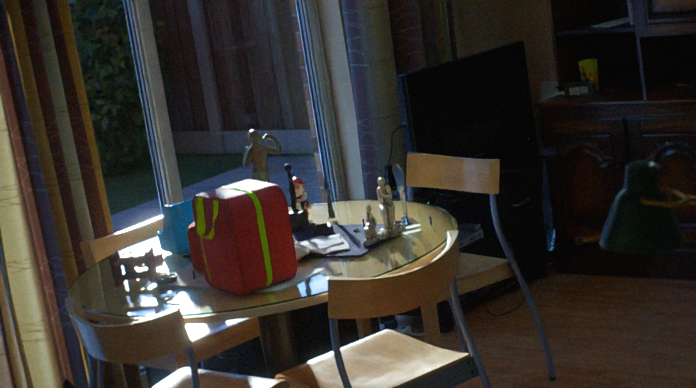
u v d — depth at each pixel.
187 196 10.149
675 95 6.678
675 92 6.741
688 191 6.668
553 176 7.083
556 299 6.817
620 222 2.673
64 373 5.819
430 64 7.316
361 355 4.937
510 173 7.011
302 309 6.148
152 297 4.840
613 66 7.287
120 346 4.545
